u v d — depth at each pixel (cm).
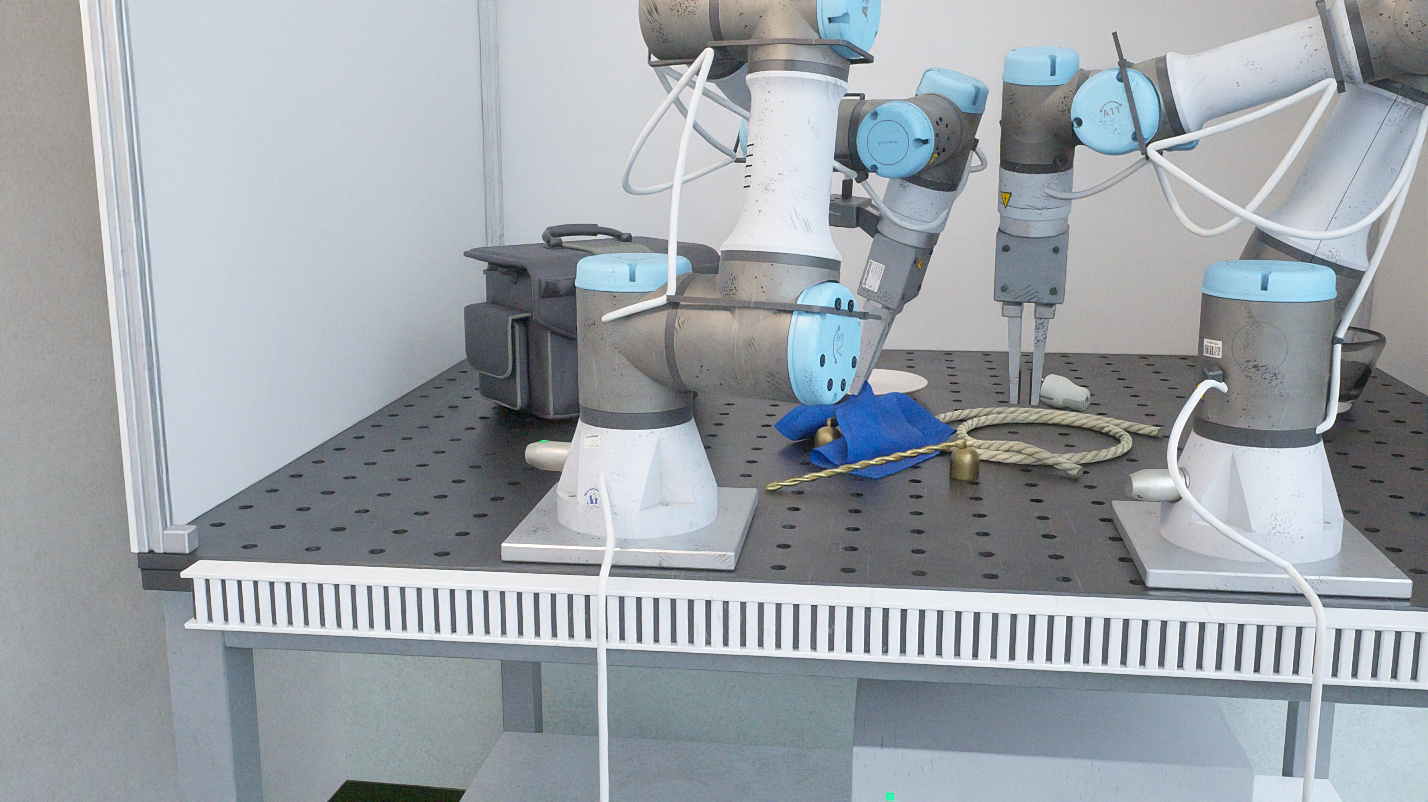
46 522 158.7
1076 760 140.1
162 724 183.8
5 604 152.3
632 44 189.5
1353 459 134.0
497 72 192.0
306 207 135.8
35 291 155.5
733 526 108.4
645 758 197.8
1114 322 188.7
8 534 152.4
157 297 108.9
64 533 162.0
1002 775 141.4
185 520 114.0
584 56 190.7
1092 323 189.2
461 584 100.7
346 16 144.5
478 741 235.8
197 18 114.0
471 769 237.1
